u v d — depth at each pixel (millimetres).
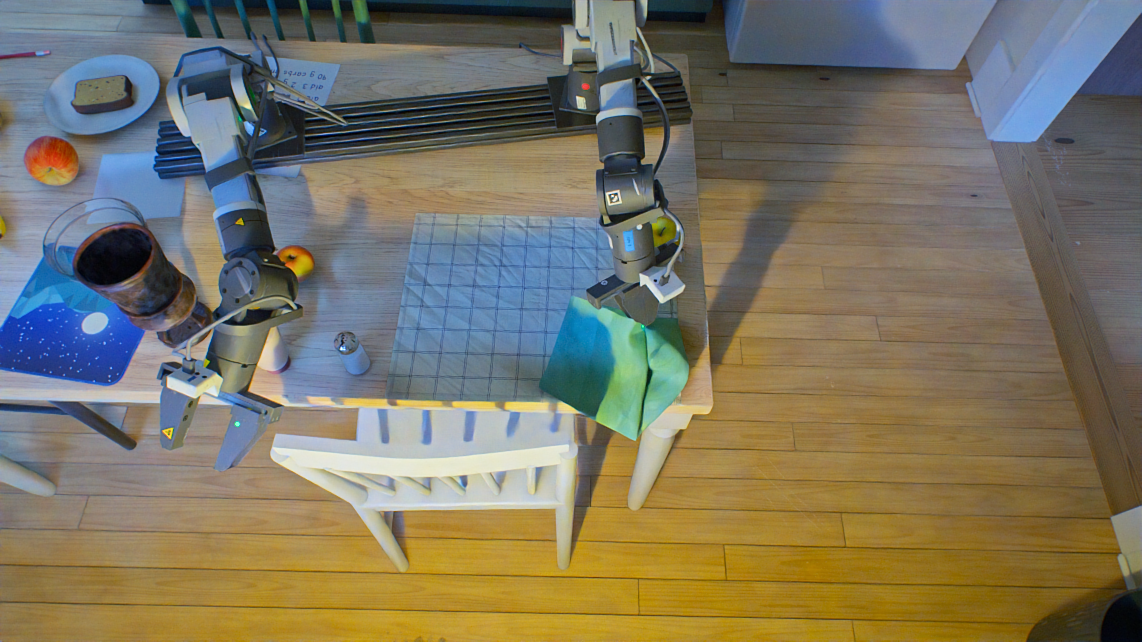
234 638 1621
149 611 1642
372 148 1291
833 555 1739
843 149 2341
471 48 1450
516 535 1742
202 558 1699
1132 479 1844
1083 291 2106
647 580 1701
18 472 1631
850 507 1795
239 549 1710
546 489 1335
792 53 2412
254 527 1735
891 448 1870
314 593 1669
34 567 1680
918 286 2103
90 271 985
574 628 1648
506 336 1149
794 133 2368
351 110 1323
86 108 1323
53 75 1387
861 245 2168
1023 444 1884
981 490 1823
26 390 1089
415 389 1102
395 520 1751
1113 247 2186
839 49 2394
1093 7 1931
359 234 1233
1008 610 1691
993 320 2056
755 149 2331
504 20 2583
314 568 1695
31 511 1739
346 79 1401
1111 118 2435
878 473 1837
